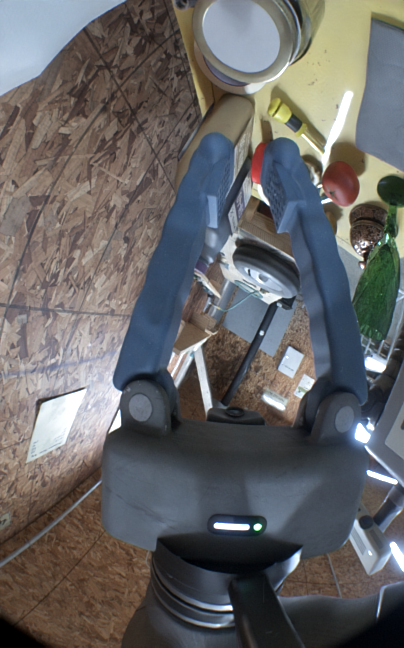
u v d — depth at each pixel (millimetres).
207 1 65
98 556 514
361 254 310
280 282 814
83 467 860
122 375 73
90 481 970
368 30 66
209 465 50
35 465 449
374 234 259
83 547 520
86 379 610
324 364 72
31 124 190
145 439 58
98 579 384
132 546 673
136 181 463
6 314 273
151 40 264
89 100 250
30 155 214
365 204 272
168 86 379
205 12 74
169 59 330
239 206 406
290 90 196
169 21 258
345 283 72
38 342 369
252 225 803
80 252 401
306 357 3614
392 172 183
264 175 110
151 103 370
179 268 84
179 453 54
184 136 539
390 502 181
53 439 521
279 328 3793
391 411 315
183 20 159
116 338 701
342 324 67
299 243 90
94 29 171
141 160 442
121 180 417
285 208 91
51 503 615
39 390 409
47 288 351
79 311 469
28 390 370
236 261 941
